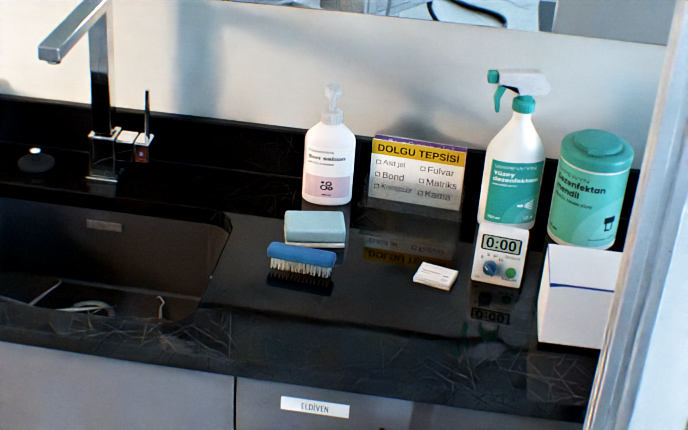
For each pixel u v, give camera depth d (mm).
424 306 1602
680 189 1031
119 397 1559
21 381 1571
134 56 1856
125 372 1535
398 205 1841
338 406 1510
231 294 1598
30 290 1865
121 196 1812
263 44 1813
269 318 1555
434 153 1782
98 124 1804
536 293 1646
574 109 1792
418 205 1845
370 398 1496
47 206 1838
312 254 1638
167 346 1487
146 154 1815
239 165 1902
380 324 1559
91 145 1818
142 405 1560
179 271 1858
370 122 1854
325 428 1533
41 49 1528
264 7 1781
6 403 1597
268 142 1873
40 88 1910
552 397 1444
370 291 1626
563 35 1734
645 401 1204
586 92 1774
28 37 1866
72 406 1580
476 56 1772
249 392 1520
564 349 1534
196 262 1846
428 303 1609
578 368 1499
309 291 1617
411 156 1793
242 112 1878
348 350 1504
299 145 1868
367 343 1520
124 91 1890
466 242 1756
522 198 1757
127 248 1853
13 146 1935
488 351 1520
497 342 1539
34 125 1921
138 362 1523
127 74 1874
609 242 1756
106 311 1828
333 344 1513
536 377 1478
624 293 1095
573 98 1783
